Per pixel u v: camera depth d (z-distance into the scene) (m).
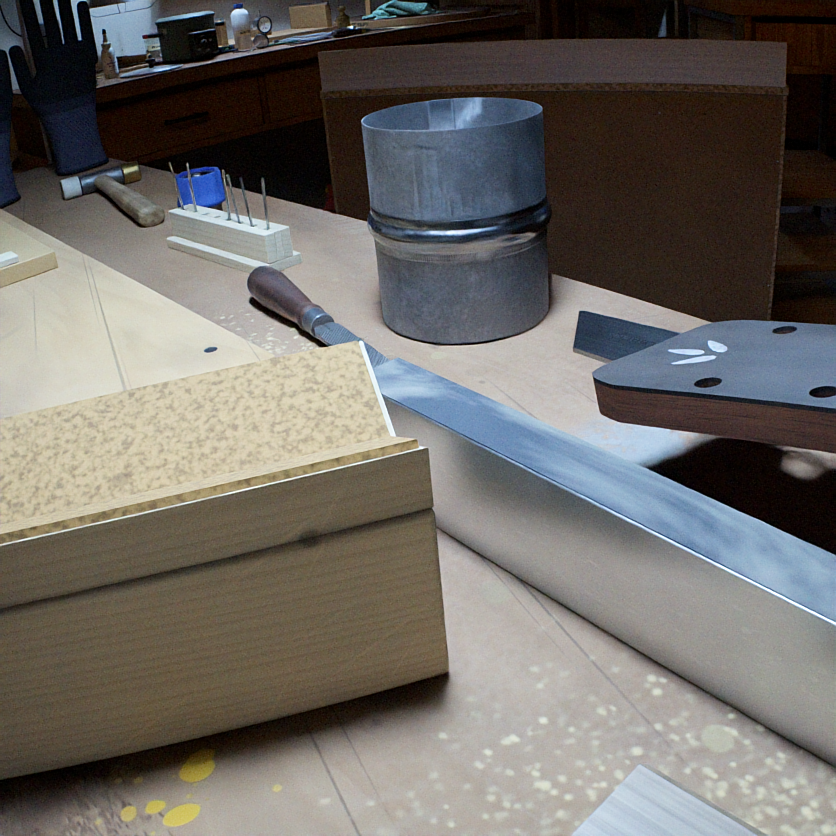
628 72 1.446
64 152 1.007
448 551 0.312
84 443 0.247
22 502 0.234
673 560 0.231
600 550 0.254
